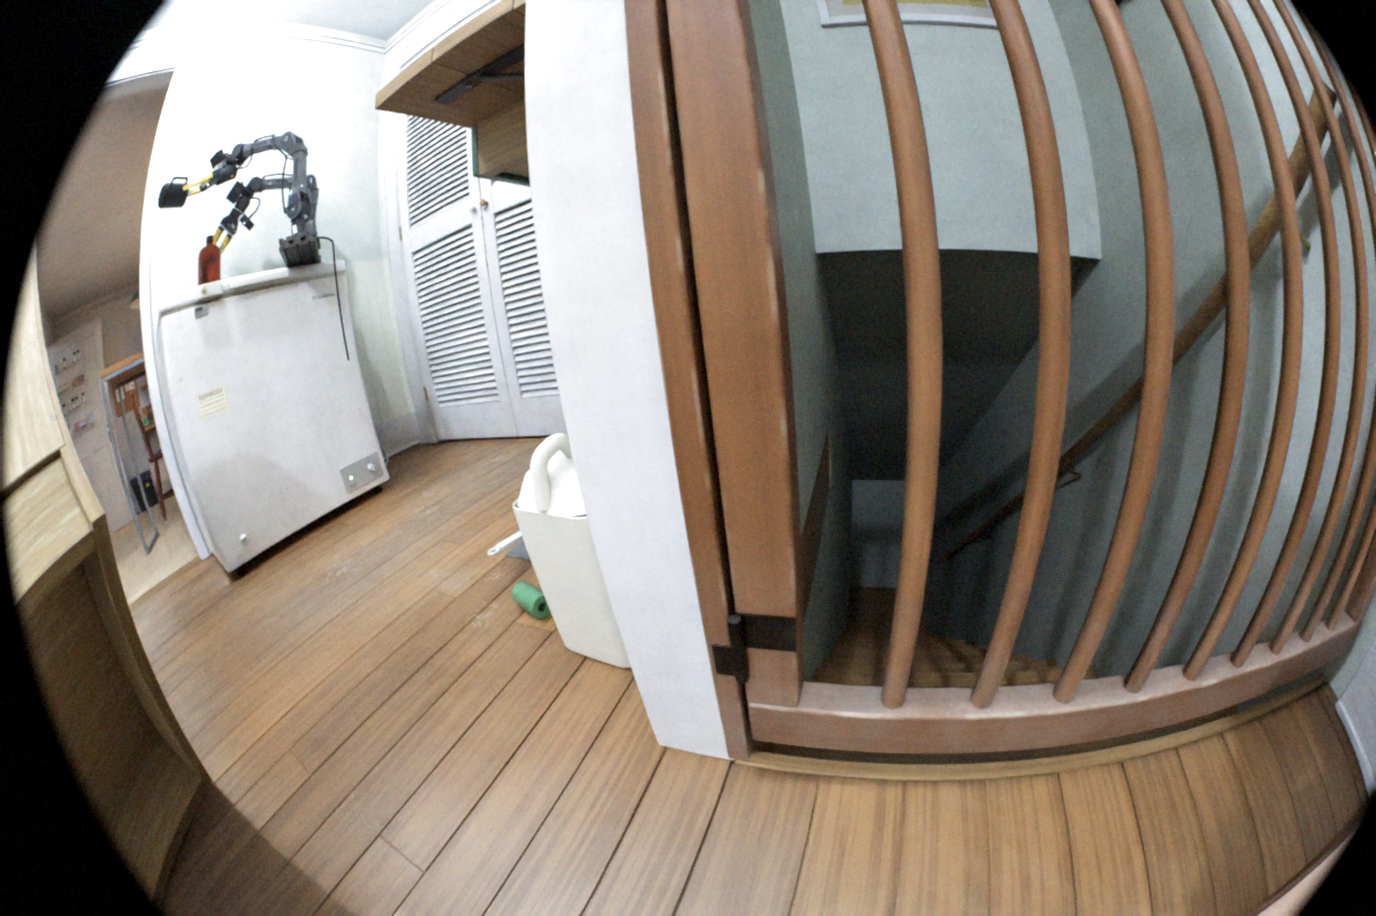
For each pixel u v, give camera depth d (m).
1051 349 0.185
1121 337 0.888
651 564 0.316
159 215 0.430
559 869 0.272
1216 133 0.094
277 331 0.843
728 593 0.291
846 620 4.469
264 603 0.636
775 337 0.217
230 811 0.174
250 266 0.955
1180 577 0.198
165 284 0.568
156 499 1.785
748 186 0.192
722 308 0.219
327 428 1.061
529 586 0.661
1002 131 0.880
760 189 0.191
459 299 1.591
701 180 0.196
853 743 0.311
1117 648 0.846
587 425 0.288
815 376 1.056
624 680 0.516
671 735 0.400
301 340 0.935
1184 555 0.196
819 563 1.187
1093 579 1.056
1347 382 0.156
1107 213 0.822
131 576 0.613
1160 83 0.381
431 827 0.288
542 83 0.206
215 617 0.548
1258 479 0.394
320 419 1.033
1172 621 0.204
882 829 0.295
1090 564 1.088
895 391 2.284
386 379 1.754
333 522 1.074
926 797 0.316
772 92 0.627
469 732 0.423
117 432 1.291
